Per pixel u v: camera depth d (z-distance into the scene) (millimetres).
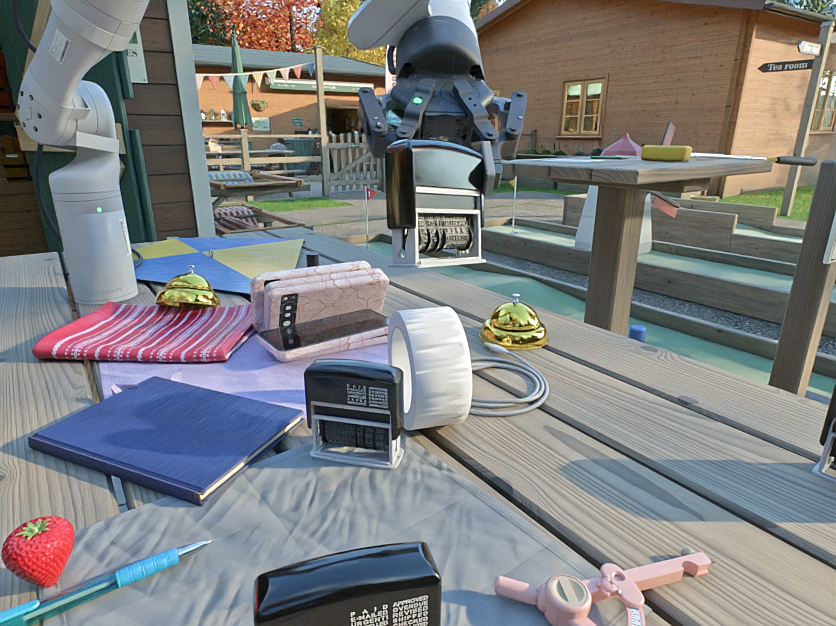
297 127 13690
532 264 4325
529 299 2945
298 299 665
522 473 418
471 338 694
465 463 442
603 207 1215
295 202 8204
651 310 2636
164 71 2492
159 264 1052
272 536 353
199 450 429
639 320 2691
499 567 327
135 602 304
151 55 2446
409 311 465
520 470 422
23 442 463
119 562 332
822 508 379
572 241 4659
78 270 821
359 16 442
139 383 544
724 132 8248
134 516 372
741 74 7992
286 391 551
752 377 2062
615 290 1235
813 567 328
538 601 292
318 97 8555
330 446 454
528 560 332
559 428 482
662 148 1139
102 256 821
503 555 336
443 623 290
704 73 8417
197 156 2653
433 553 338
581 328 728
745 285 3057
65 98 716
